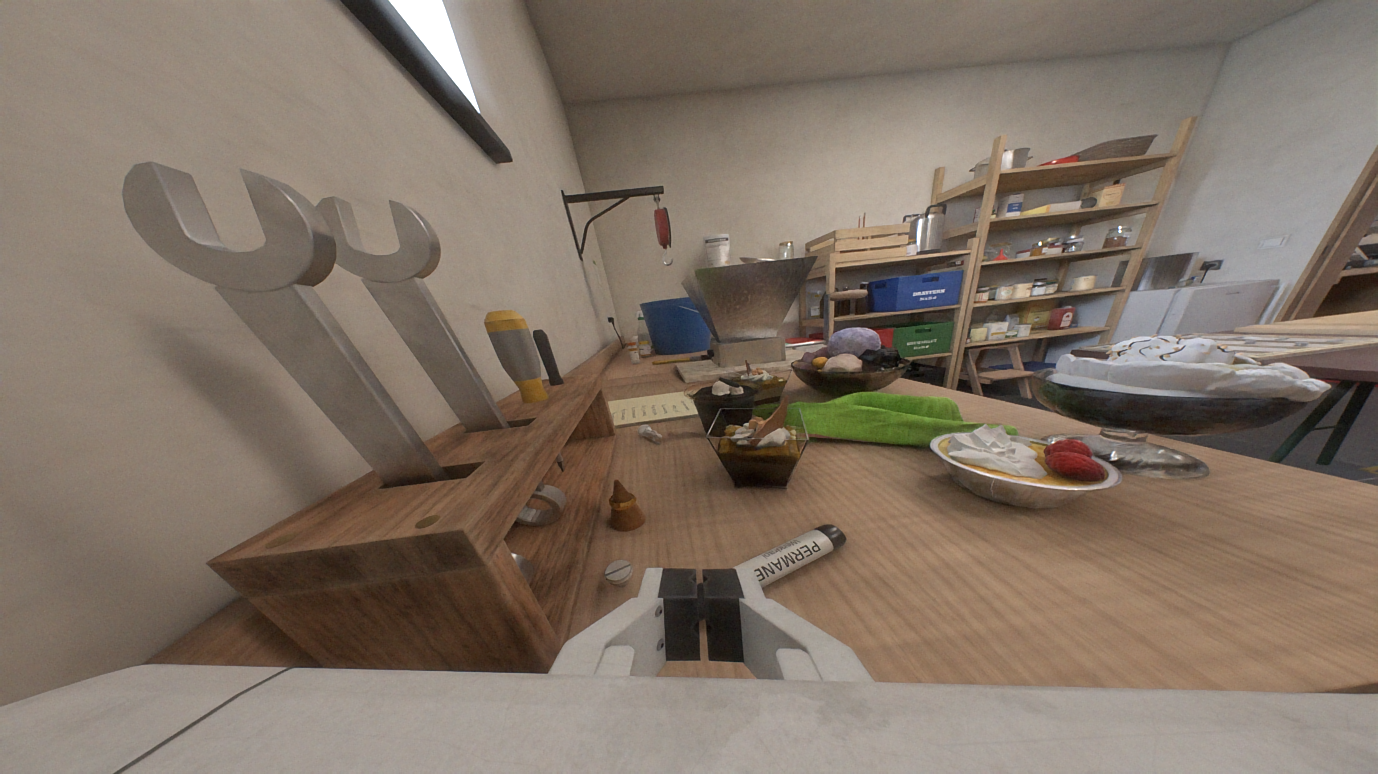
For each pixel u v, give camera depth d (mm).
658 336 1210
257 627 120
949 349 2052
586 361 849
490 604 109
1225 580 142
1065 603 140
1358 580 136
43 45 112
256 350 153
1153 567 152
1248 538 162
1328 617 124
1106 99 1867
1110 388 210
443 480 139
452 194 365
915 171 1940
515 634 117
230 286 101
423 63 322
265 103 182
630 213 1914
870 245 1771
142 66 135
